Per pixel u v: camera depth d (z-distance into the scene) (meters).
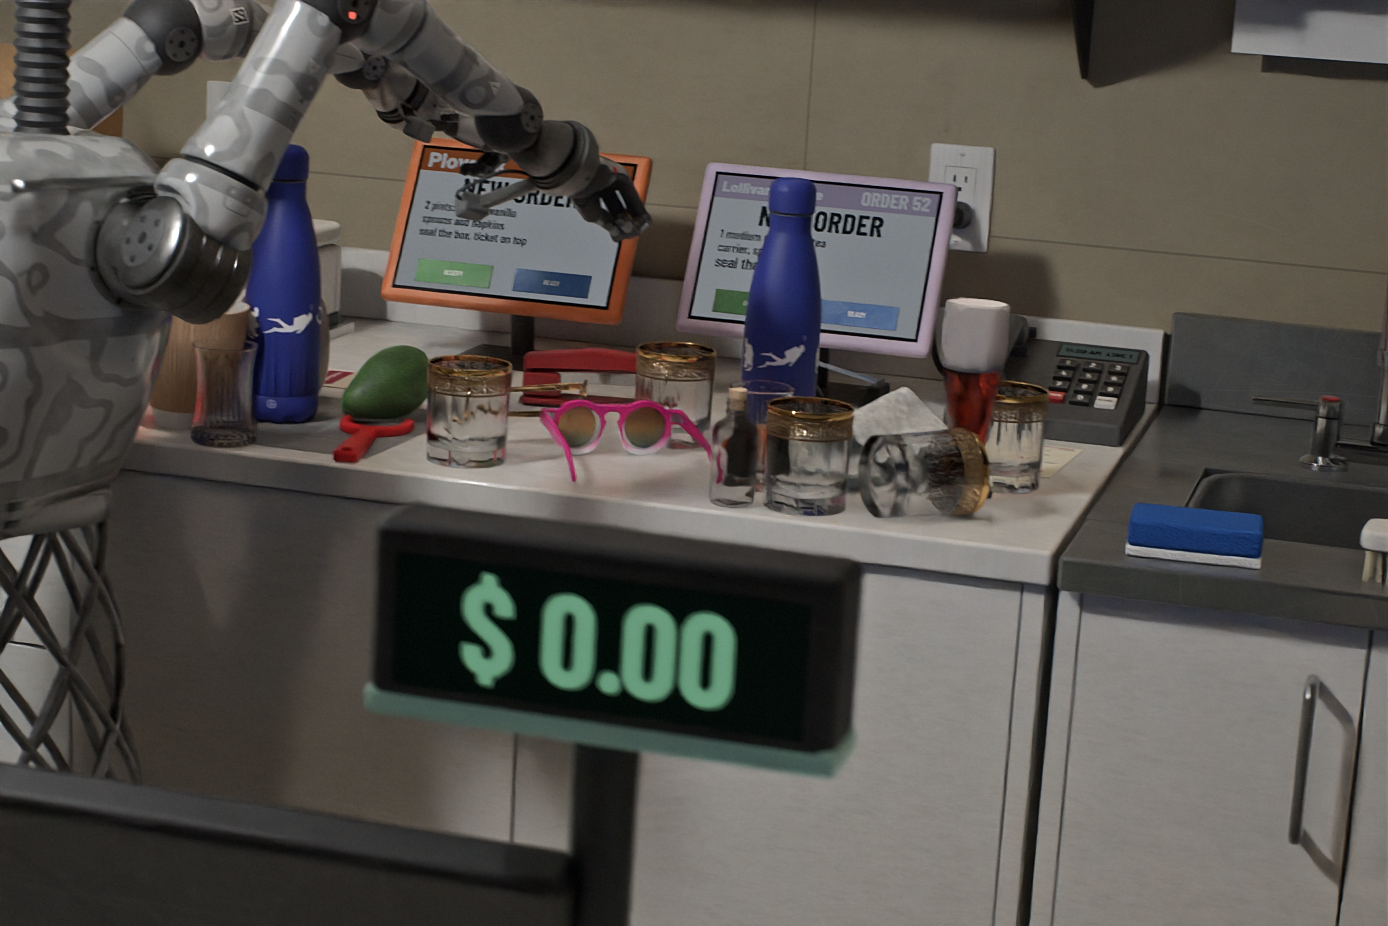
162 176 2.058
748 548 0.898
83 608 2.172
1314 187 2.898
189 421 2.549
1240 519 2.303
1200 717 2.290
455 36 2.187
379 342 3.057
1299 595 2.226
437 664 0.911
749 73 3.043
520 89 2.254
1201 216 2.936
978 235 3.002
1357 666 2.246
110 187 2.092
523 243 2.931
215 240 2.047
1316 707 2.261
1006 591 2.316
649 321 3.108
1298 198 2.905
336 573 2.485
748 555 0.889
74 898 0.974
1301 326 2.910
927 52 2.984
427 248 2.955
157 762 2.574
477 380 2.443
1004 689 2.332
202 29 2.406
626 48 3.077
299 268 2.570
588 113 3.104
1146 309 2.971
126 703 2.571
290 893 0.943
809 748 0.880
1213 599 2.246
